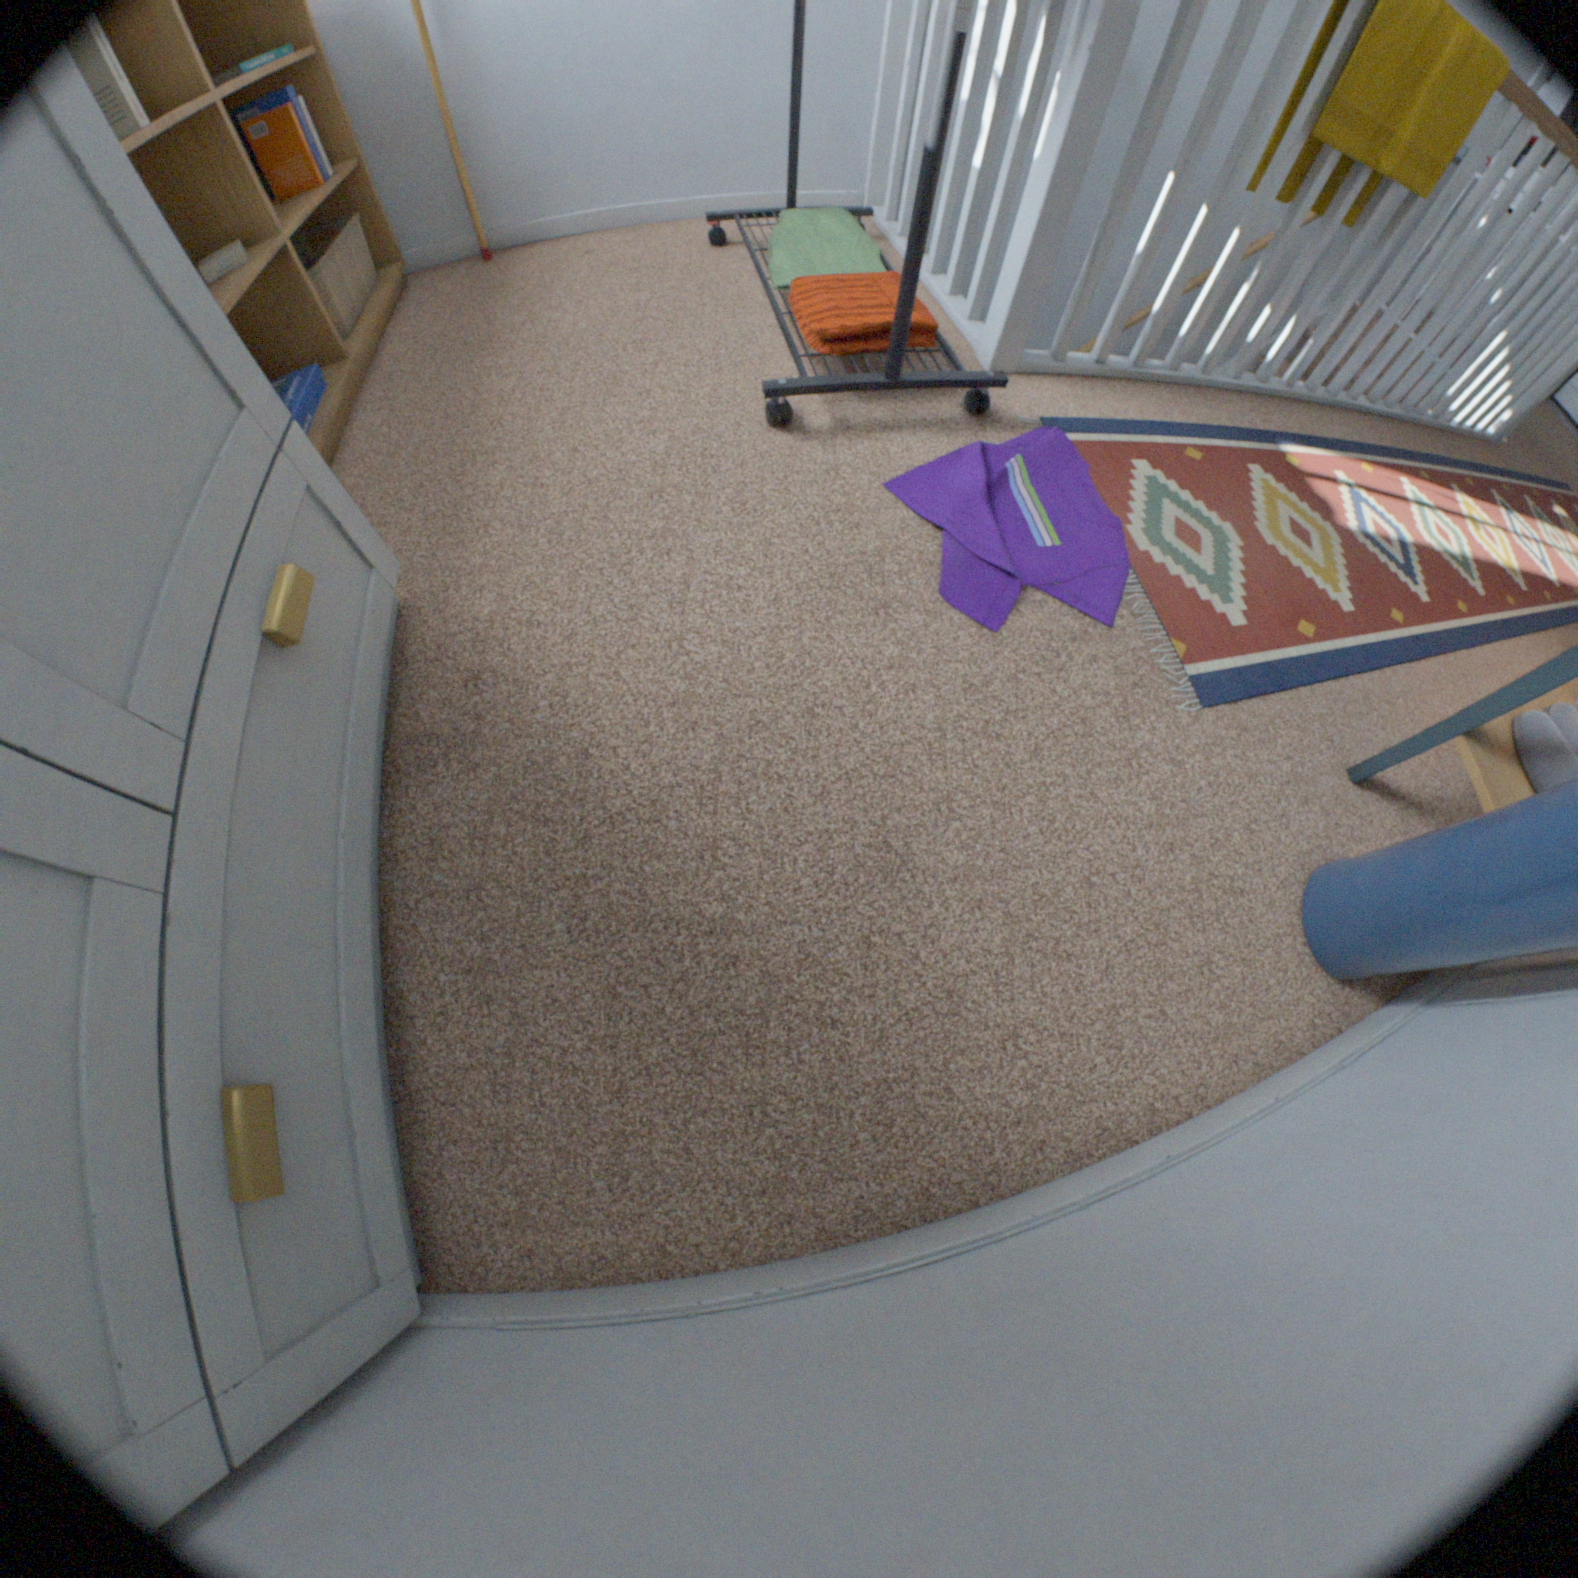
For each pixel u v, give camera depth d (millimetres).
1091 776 755
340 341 946
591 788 720
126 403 278
